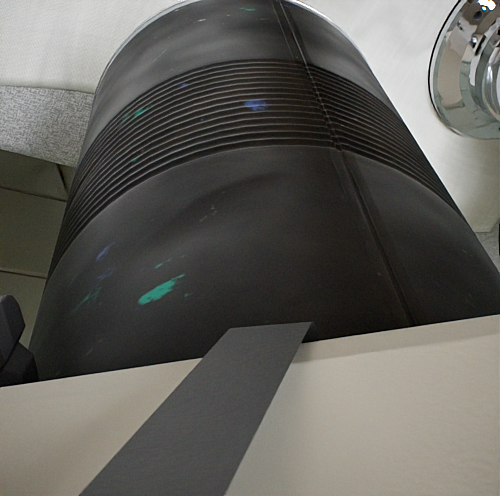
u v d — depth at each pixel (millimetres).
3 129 427
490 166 575
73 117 437
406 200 145
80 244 154
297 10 253
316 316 106
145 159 164
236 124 165
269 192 138
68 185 688
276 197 136
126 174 165
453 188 575
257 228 127
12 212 616
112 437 56
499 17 479
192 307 112
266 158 149
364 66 240
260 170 145
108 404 61
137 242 135
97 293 129
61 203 659
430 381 56
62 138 443
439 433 51
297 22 238
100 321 121
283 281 113
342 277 114
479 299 123
